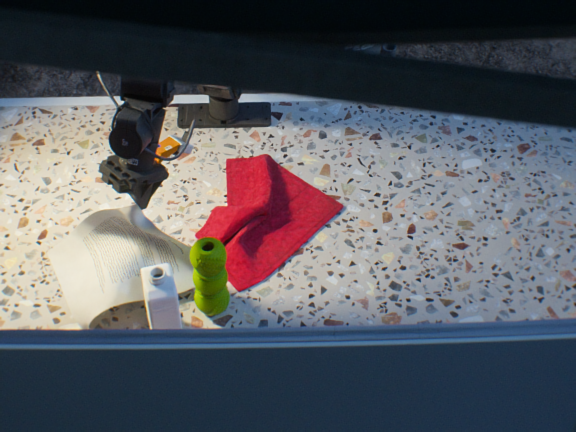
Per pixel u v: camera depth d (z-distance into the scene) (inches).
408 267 74.08
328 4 17.69
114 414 44.37
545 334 41.29
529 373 42.74
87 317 69.52
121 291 70.05
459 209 78.26
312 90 16.91
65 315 71.11
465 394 43.70
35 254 75.30
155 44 16.24
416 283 72.97
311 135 84.62
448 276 73.39
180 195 79.70
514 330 41.45
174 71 16.61
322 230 76.86
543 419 45.32
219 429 45.27
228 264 74.12
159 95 63.92
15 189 80.31
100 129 85.42
